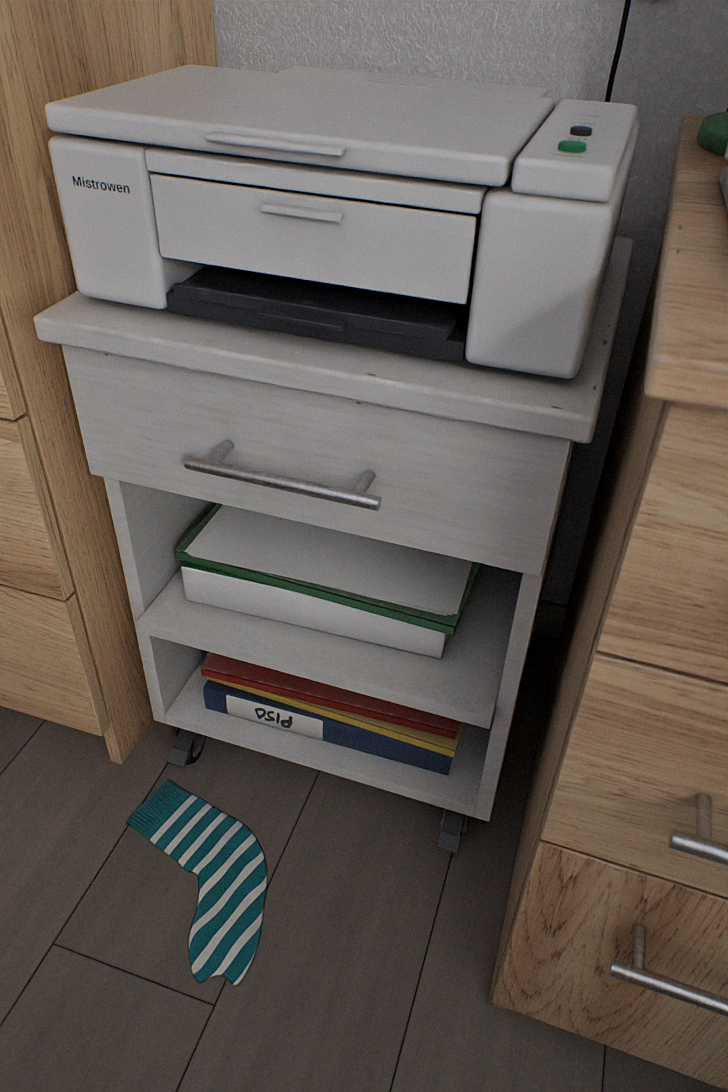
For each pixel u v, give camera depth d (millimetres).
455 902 920
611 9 777
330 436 648
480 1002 838
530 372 588
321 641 864
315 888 928
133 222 618
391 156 531
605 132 573
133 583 871
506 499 630
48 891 917
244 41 897
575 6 785
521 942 706
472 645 866
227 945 871
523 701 1157
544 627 1249
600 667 489
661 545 425
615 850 589
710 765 508
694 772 516
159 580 912
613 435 930
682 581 434
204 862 944
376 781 945
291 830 985
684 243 478
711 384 355
